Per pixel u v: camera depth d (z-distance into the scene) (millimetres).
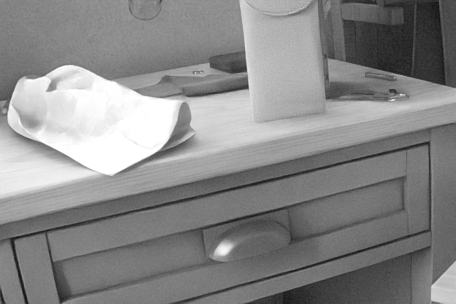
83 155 661
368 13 978
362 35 1158
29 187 605
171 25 1151
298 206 733
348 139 706
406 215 780
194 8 1159
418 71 1007
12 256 627
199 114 802
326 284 1115
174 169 646
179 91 929
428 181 779
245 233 687
